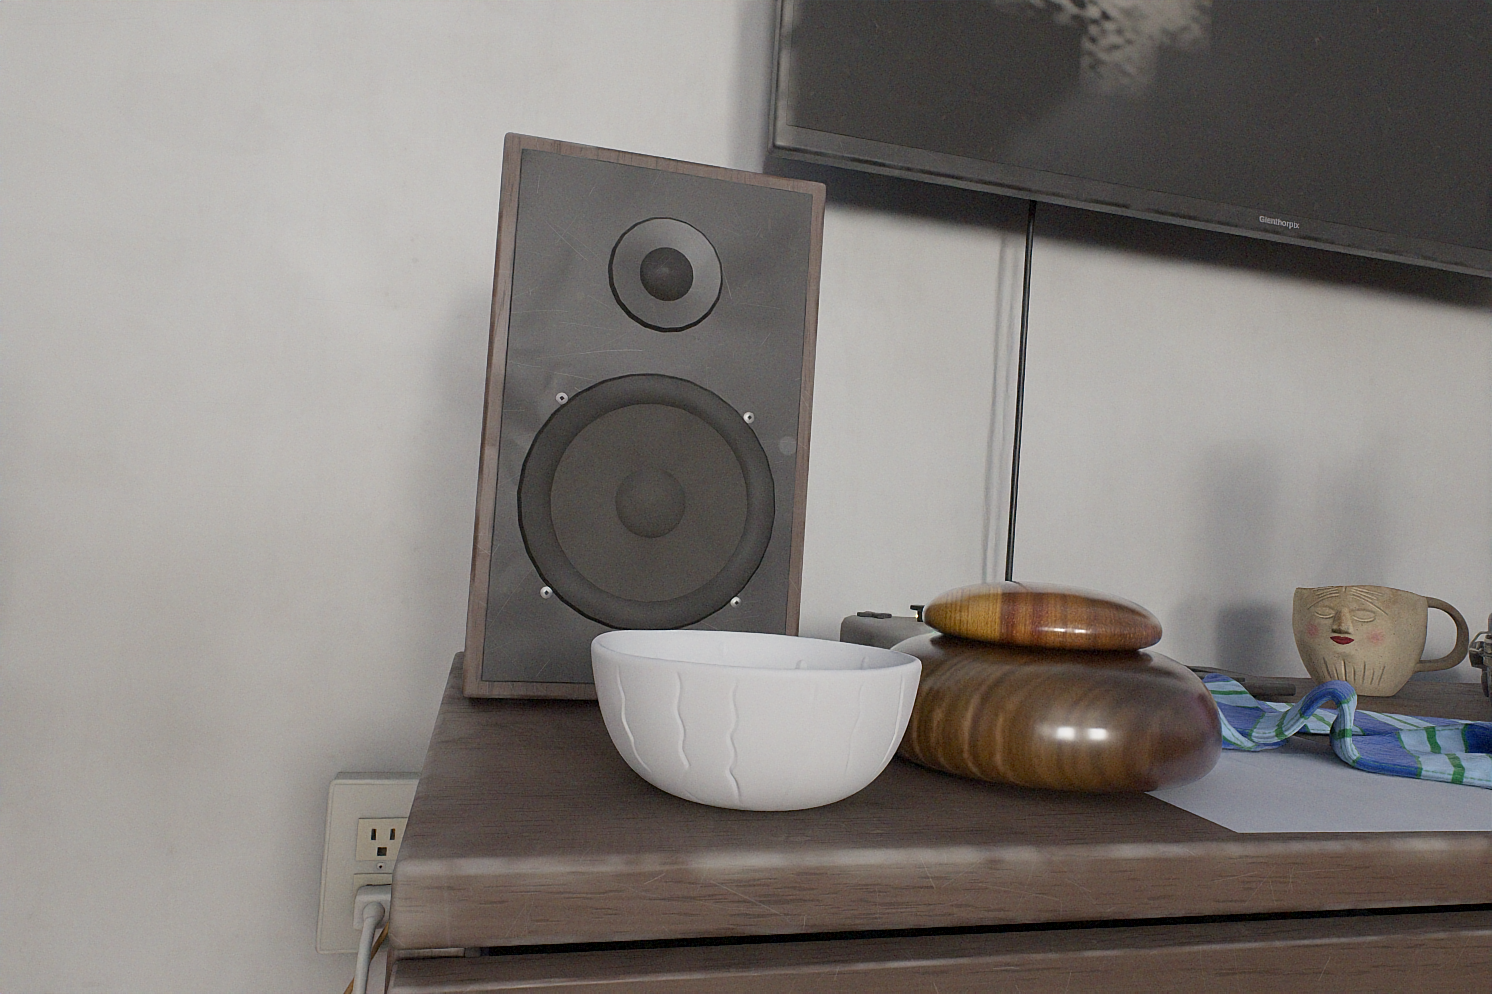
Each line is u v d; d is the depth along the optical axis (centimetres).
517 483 48.1
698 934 27.6
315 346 73.2
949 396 86.6
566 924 26.7
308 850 72.1
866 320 84.8
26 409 68.2
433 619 74.8
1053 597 40.0
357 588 73.5
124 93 70.4
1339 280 98.1
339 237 73.9
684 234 50.5
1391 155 87.8
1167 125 81.7
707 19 81.8
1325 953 31.4
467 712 46.2
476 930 26.0
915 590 85.2
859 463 84.2
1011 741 36.4
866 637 61.8
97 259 69.6
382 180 74.8
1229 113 83.4
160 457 70.3
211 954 70.2
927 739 38.3
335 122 74.0
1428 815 37.9
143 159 70.6
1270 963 30.9
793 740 30.4
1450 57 89.9
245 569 71.5
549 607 48.4
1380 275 99.5
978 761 37.0
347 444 73.6
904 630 60.6
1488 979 33.1
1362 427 98.3
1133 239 92.0
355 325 74.0
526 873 26.4
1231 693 57.7
